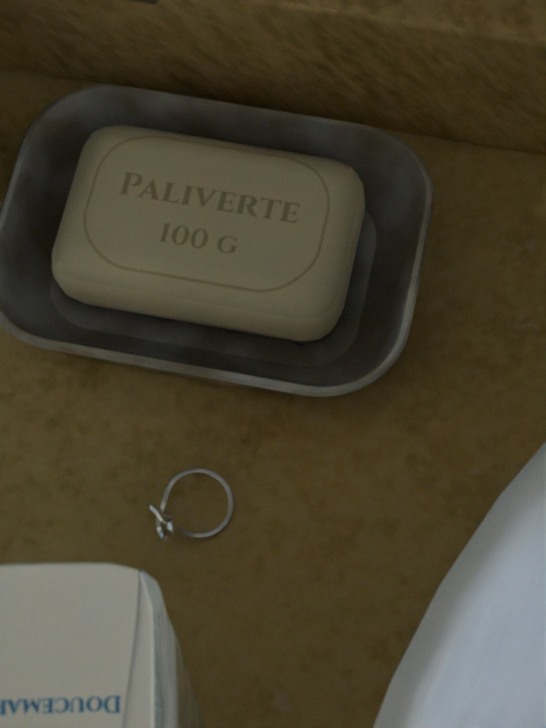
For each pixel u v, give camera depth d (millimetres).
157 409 503
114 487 493
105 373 508
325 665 470
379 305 504
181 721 354
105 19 513
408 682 331
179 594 480
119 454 497
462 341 508
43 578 311
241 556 484
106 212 487
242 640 474
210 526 488
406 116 527
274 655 472
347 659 471
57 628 307
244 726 464
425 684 330
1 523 490
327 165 492
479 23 481
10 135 542
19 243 509
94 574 311
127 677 303
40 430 501
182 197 488
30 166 513
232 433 499
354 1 486
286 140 519
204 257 480
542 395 500
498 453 493
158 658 313
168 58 525
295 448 496
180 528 481
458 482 490
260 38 505
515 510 344
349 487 491
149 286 482
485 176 530
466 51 490
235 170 491
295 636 474
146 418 502
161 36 515
